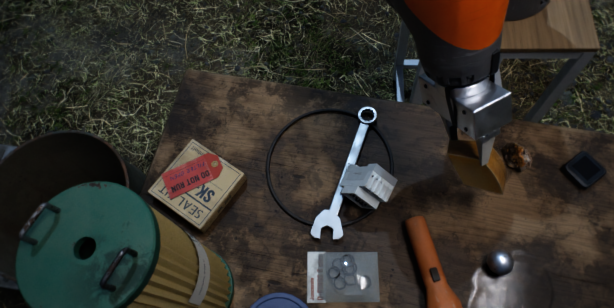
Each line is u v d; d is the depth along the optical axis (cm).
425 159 91.5
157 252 50.1
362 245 85.6
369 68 199.5
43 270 49.0
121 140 192.8
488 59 57.9
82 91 203.4
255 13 214.5
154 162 94.9
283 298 75.1
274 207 89.6
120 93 202.0
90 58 210.7
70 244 50.0
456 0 50.8
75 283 48.3
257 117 97.5
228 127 97.0
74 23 219.3
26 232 48.2
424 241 81.4
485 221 86.0
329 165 92.3
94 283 48.2
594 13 203.5
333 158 92.8
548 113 186.0
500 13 54.2
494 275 82.1
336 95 98.4
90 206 51.5
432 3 52.3
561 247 83.3
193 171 90.2
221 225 88.8
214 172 89.8
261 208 89.6
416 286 82.2
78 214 51.3
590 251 82.7
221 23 213.9
